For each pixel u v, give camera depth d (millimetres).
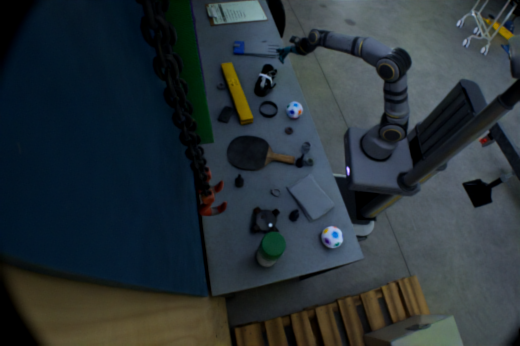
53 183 123
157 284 270
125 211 220
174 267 364
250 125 1056
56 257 114
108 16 232
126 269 198
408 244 1827
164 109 494
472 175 2192
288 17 2972
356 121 2318
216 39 1288
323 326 1391
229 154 973
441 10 3638
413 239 1849
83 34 175
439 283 1713
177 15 382
